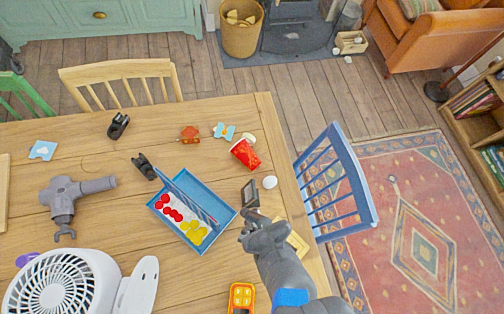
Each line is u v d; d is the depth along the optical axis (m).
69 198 0.808
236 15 1.975
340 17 2.259
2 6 1.624
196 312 0.762
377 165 1.897
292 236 0.865
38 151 0.890
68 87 0.944
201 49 2.149
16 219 0.804
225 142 0.996
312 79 2.162
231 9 2.035
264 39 2.088
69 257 0.607
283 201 0.931
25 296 0.569
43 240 0.790
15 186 0.842
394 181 1.861
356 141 1.961
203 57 2.118
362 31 2.480
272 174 0.967
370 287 1.552
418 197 1.832
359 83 2.207
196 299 0.776
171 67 0.987
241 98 1.088
